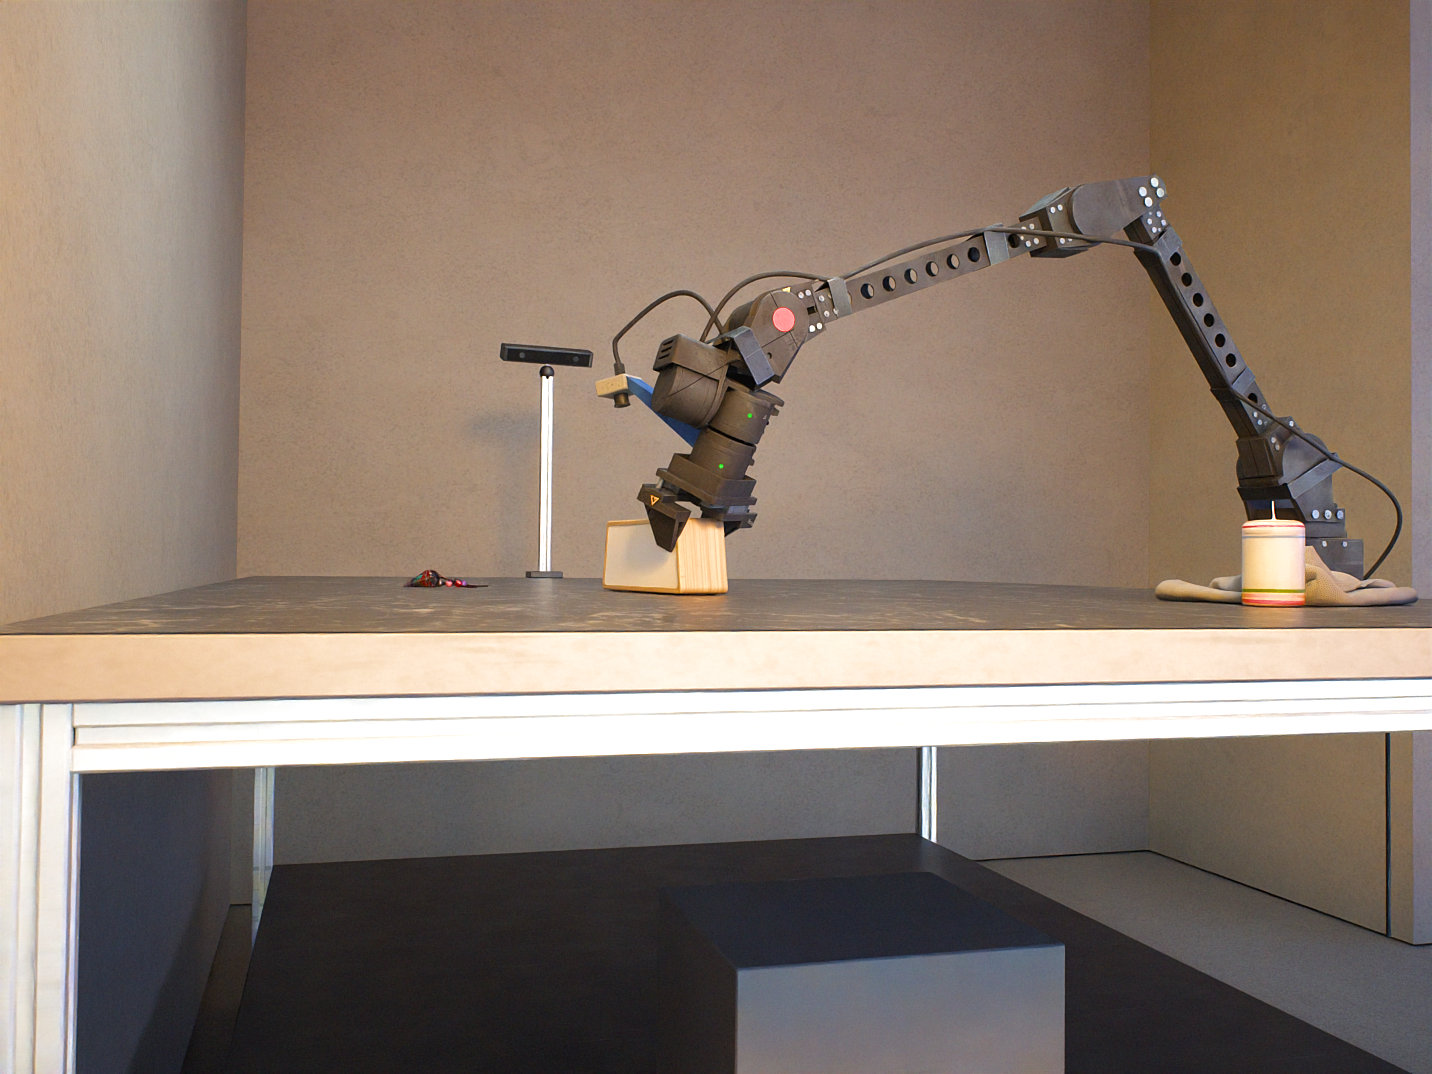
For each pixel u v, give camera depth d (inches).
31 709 22.36
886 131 132.08
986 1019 37.24
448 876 86.98
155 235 59.87
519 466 120.98
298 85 116.24
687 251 125.96
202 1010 87.35
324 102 116.83
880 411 131.22
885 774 130.51
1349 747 111.68
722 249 126.95
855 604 41.15
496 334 120.66
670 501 49.25
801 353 129.00
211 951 95.75
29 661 21.76
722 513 49.83
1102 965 69.08
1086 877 127.05
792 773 127.78
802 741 25.82
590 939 72.87
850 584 78.86
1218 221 129.49
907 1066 36.55
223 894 105.92
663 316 125.15
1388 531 107.96
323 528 116.01
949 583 86.86
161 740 22.91
